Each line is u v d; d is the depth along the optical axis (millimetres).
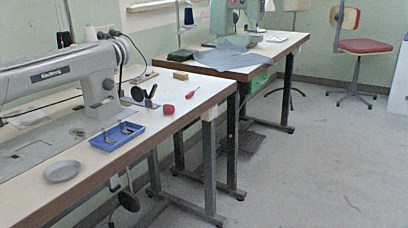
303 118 2613
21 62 730
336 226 1521
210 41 1862
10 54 1066
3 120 969
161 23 1700
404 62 2454
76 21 1255
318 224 1536
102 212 1592
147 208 1674
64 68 811
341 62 3141
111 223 1318
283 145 2226
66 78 822
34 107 1051
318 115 2658
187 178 1869
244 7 1651
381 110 2713
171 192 1789
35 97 1174
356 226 1517
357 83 3123
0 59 1042
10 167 728
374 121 2526
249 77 1355
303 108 2798
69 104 1072
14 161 751
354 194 1729
